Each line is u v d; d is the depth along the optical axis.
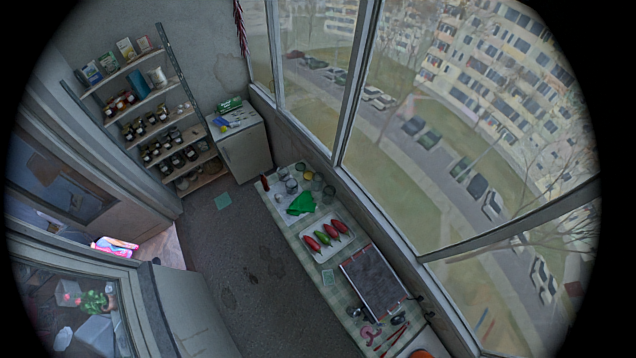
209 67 1.306
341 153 0.974
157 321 0.722
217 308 1.491
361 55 0.477
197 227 1.926
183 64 1.135
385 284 0.811
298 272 1.707
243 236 1.889
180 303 1.029
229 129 1.540
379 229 0.906
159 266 1.042
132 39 0.700
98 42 0.530
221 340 1.181
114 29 0.550
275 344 1.344
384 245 0.926
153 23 0.713
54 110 0.422
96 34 0.479
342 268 0.864
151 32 0.757
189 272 1.424
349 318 0.799
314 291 1.612
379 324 0.767
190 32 0.948
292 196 1.164
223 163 2.274
